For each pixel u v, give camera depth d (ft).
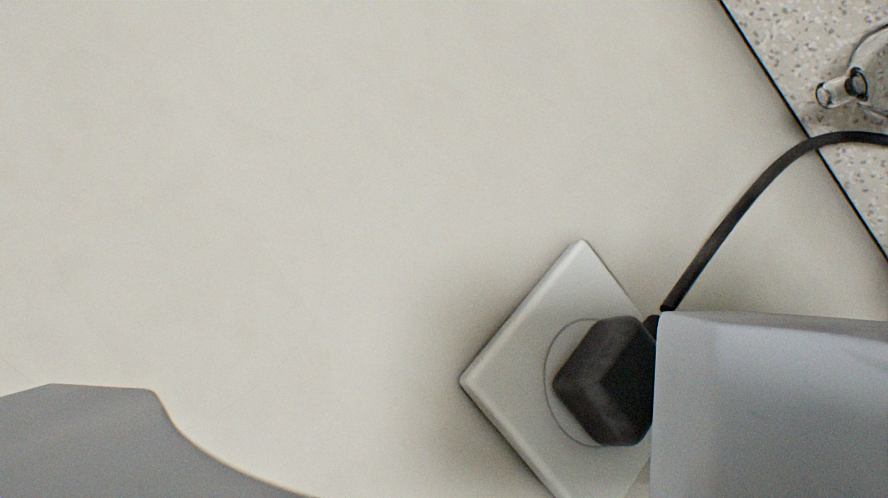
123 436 0.187
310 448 0.840
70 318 0.740
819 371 0.267
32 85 0.760
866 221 1.439
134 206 0.790
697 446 0.336
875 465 0.248
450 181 1.000
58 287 0.740
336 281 0.891
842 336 0.258
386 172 0.952
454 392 0.946
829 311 1.377
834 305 1.388
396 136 0.969
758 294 1.283
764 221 1.327
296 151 0.895
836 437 0.263
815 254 1.386
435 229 0.975
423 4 1.029
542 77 1.117
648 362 0.971
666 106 1.248
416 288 0.945
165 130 0.820
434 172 0.990
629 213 1.160
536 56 1.119
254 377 0.822
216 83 0.859
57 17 0.784
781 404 0.283
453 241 0.986
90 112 0.784
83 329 0.745
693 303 1.197
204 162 0.836
